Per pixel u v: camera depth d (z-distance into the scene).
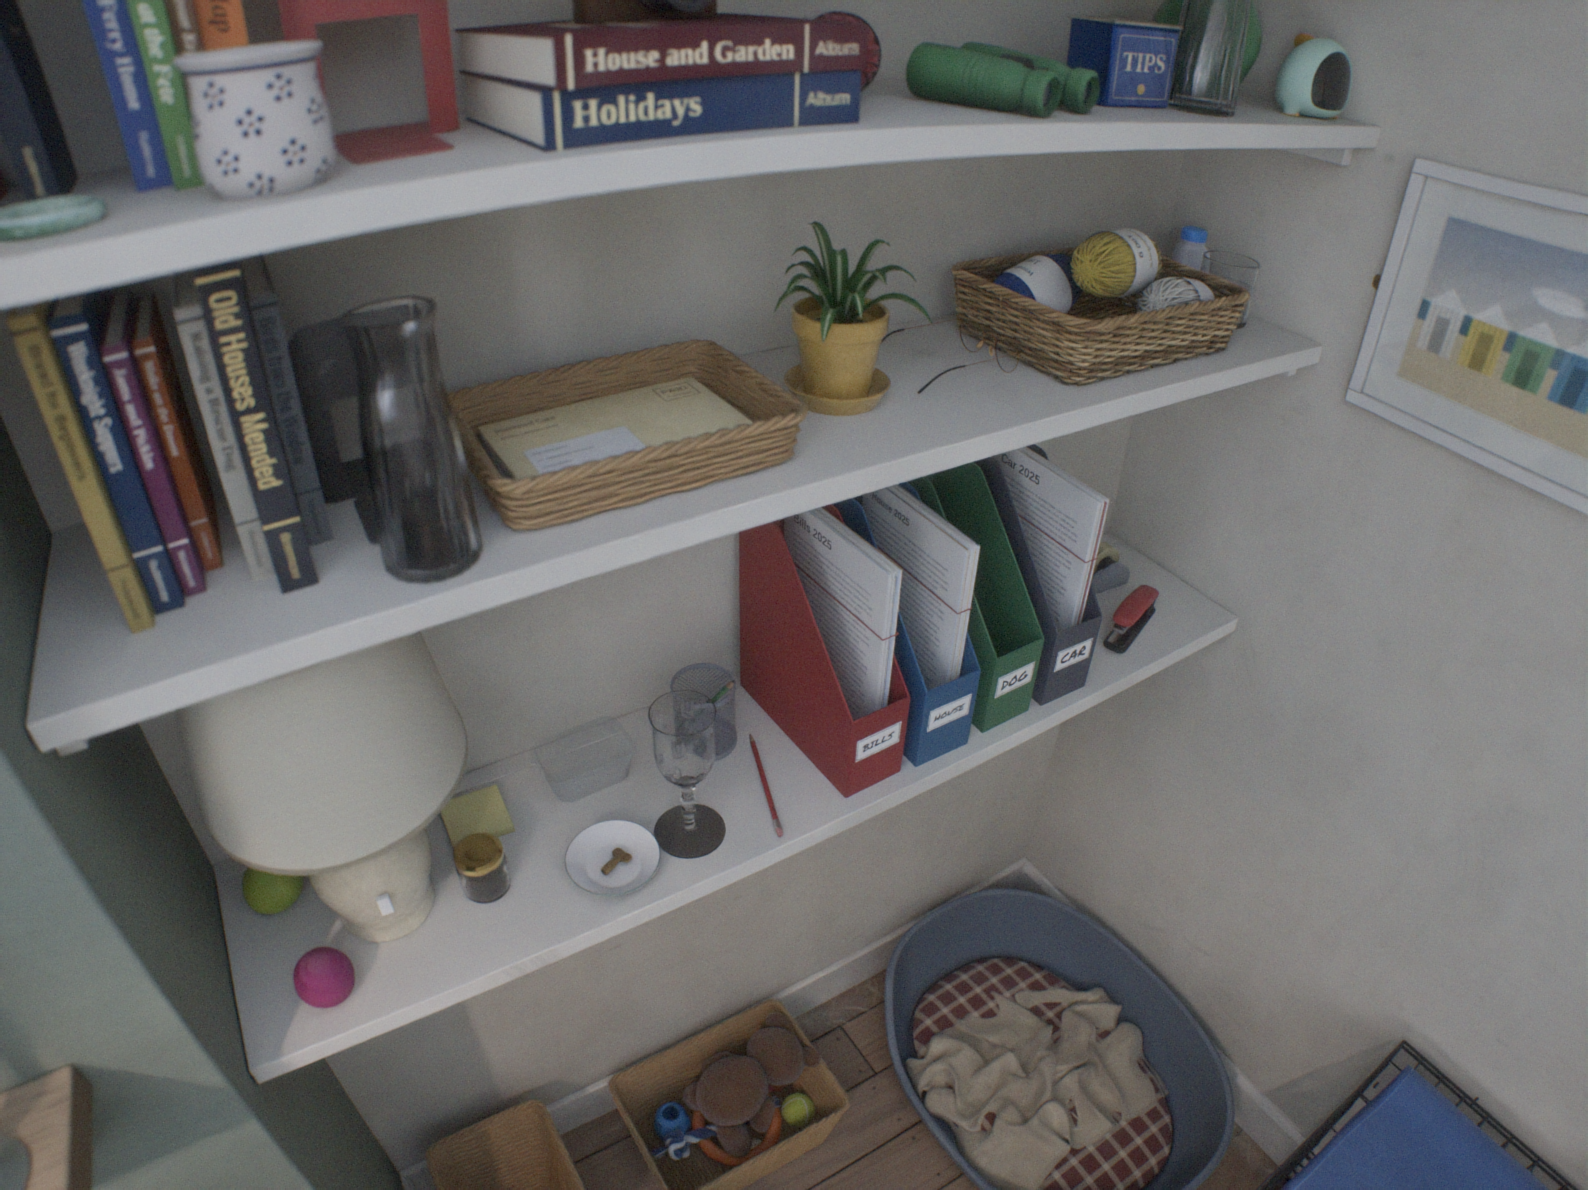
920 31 0.997
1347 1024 1.478
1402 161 1.043
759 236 1.032
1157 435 1.534
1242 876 1.622
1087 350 1.009
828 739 1.162
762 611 1.210
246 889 0.960
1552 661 1.055
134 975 0.655
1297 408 1.289
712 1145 1.697
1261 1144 1.711
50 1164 0.597
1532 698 1.088
